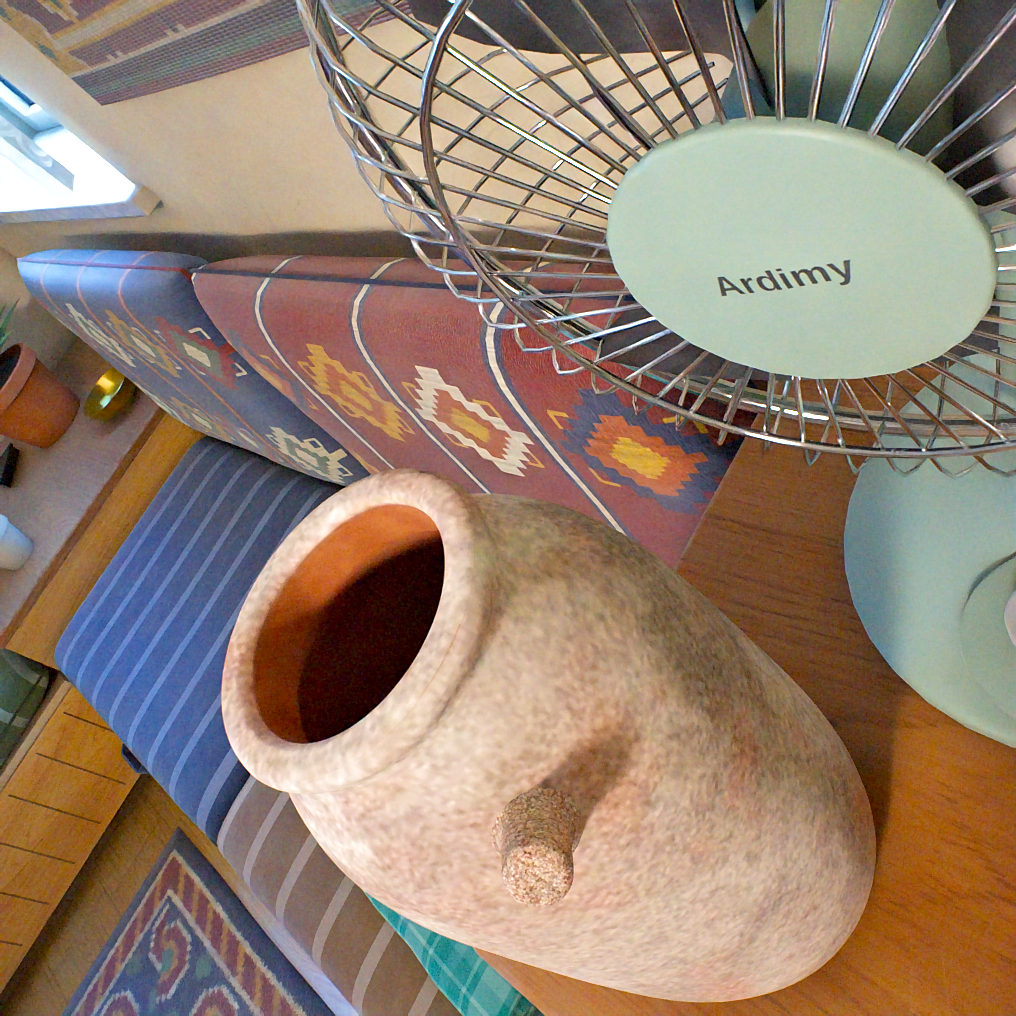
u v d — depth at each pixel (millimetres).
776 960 320
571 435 703
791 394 532
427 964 885
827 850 316
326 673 312
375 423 999
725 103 208
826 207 178
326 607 292
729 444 625
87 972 1949
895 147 164
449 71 668
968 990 344
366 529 282
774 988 345
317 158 914
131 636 1684
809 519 484
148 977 1831
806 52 192
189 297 1159
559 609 243
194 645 1543
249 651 270
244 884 1810
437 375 765
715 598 494
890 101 157
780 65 158
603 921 260
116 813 2141
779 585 475
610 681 241
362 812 239
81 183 1501
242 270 1027
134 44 868
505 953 277
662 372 335
